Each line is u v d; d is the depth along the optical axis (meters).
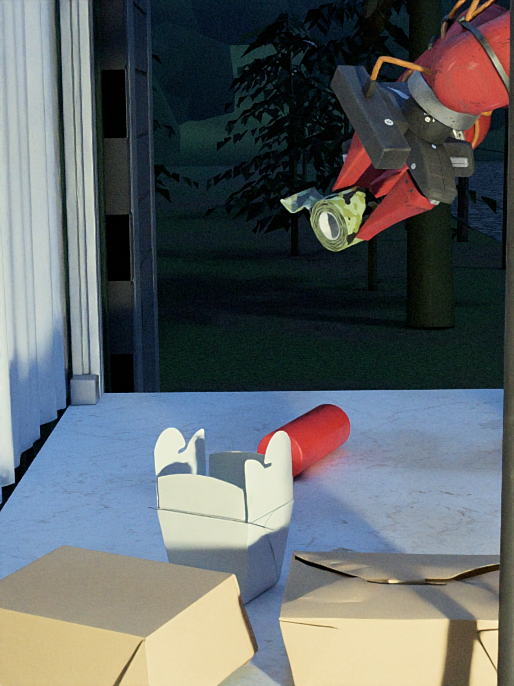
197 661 0.926
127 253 3.955
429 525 1.326
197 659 0.927
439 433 1.693
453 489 1.448
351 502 1.406
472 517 1.350
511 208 0.803
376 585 0.971
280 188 9.806
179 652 0.909
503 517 0.838
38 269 1.735
